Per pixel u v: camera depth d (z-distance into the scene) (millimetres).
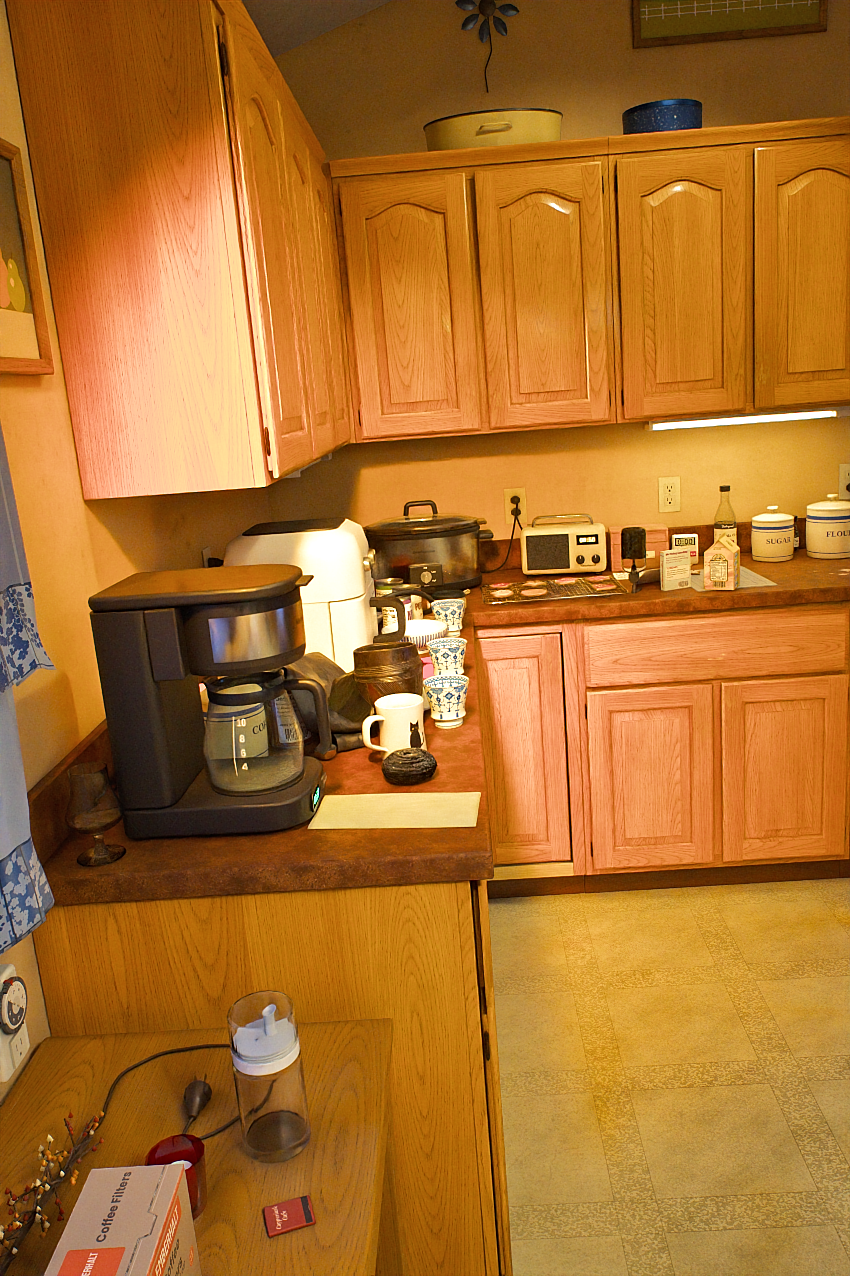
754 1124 2071
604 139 2735
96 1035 1359
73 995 1401
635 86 3001
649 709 2815
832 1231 1803
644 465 3265
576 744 2862
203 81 1524
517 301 2840
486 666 2819
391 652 1739
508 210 2791
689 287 2824
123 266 1589
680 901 2964
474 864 1330
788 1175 1935
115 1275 807
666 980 2585
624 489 3284
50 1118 1205
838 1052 2267
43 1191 1092
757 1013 2425
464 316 2851
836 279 2812
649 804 2878
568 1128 2100
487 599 2893
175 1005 1402
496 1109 1456
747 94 3001
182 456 1658
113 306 1604
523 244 2804
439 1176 1461
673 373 2879
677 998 2507
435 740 1763
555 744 2865
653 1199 1903
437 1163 1456
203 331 1610
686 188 2767
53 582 1536
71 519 1624
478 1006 1395
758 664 2774
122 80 1526
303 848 1379
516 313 2848
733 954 2676
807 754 2834
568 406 2905
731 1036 2349
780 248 2802
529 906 3002
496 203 2779
